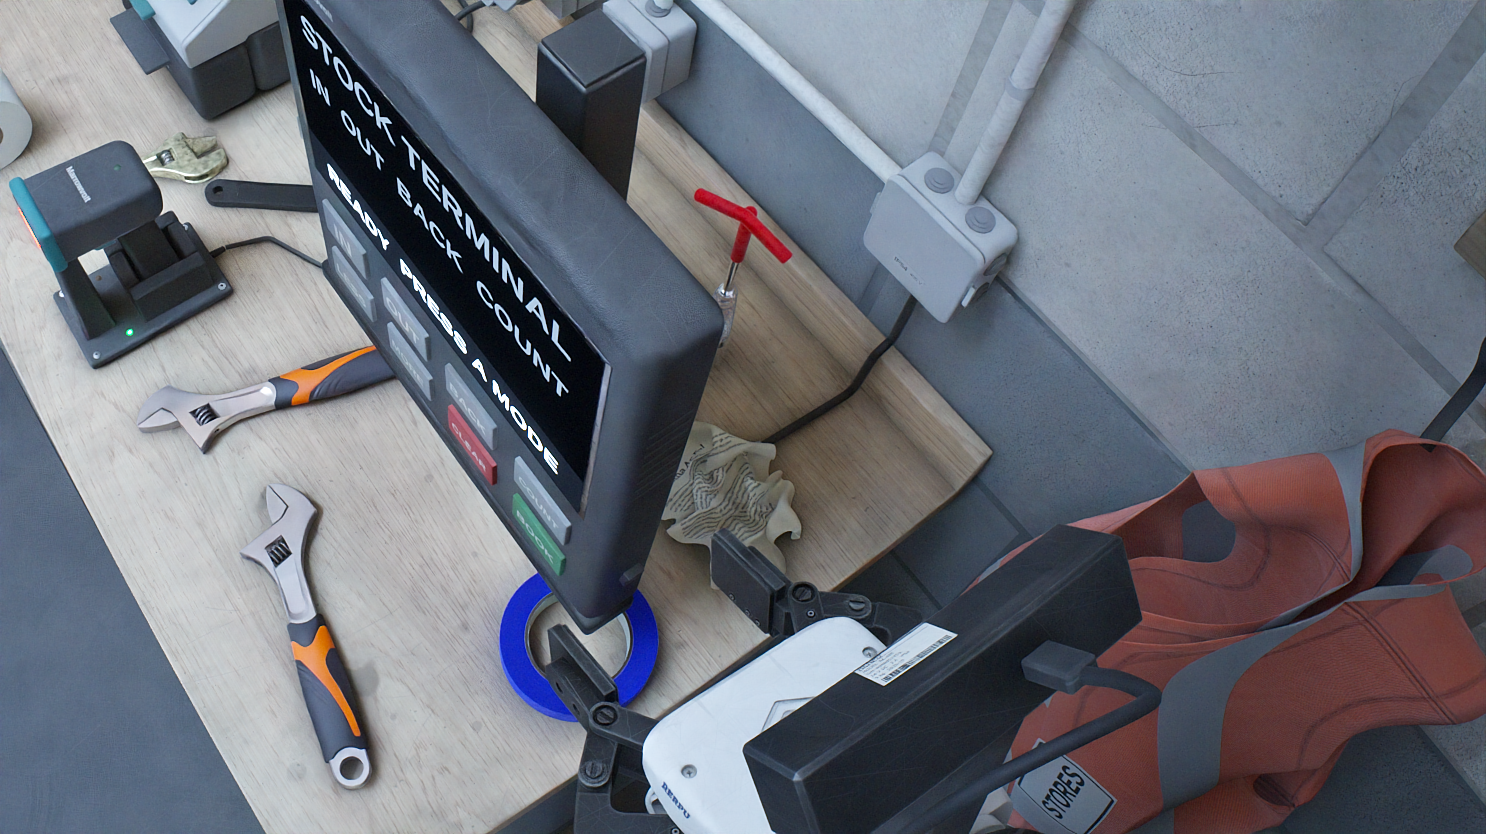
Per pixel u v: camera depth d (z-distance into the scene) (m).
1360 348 0.586
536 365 0.672
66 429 1.098
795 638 0.447
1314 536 0.519
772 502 0.993
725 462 0.995
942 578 1.112
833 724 0.304
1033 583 0.325
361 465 1.055
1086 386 0.814
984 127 0.796
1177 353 0.720
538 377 0.679
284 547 1.004
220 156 1.241
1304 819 0.759
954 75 0.800
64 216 0.994
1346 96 0.536
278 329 1.139
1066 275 0.786
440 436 0.969
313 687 0.929
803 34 0.930
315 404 1.092
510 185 0.602
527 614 0.945
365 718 0.931
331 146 0.835
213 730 0.935
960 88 0.802
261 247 1.192
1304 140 0.571
